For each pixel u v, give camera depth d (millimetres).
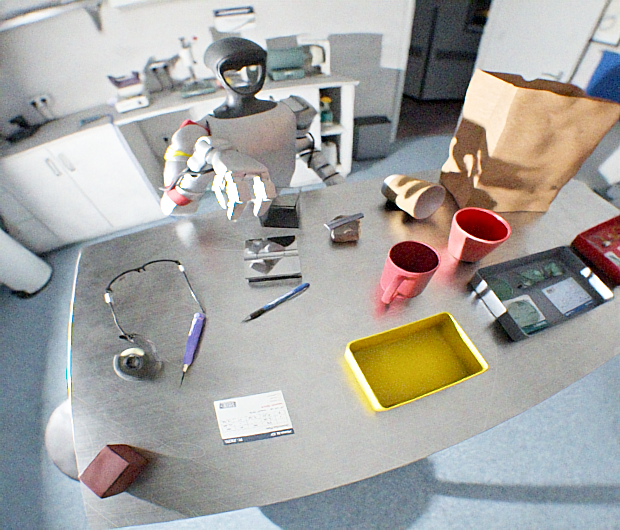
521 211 664
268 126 615
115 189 1594
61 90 1329
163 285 551
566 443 960
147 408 396
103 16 1052
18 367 1264
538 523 754
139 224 1980
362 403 401
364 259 576
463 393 399
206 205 2074
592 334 441
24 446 985
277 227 642
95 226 1772
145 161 1682
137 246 625
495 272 534
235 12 1271
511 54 1706
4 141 1328
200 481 326
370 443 361
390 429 372
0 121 1306
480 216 542
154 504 298
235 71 508
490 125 480
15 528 725
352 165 2352
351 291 529
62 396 1175
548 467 904
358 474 332
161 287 548
